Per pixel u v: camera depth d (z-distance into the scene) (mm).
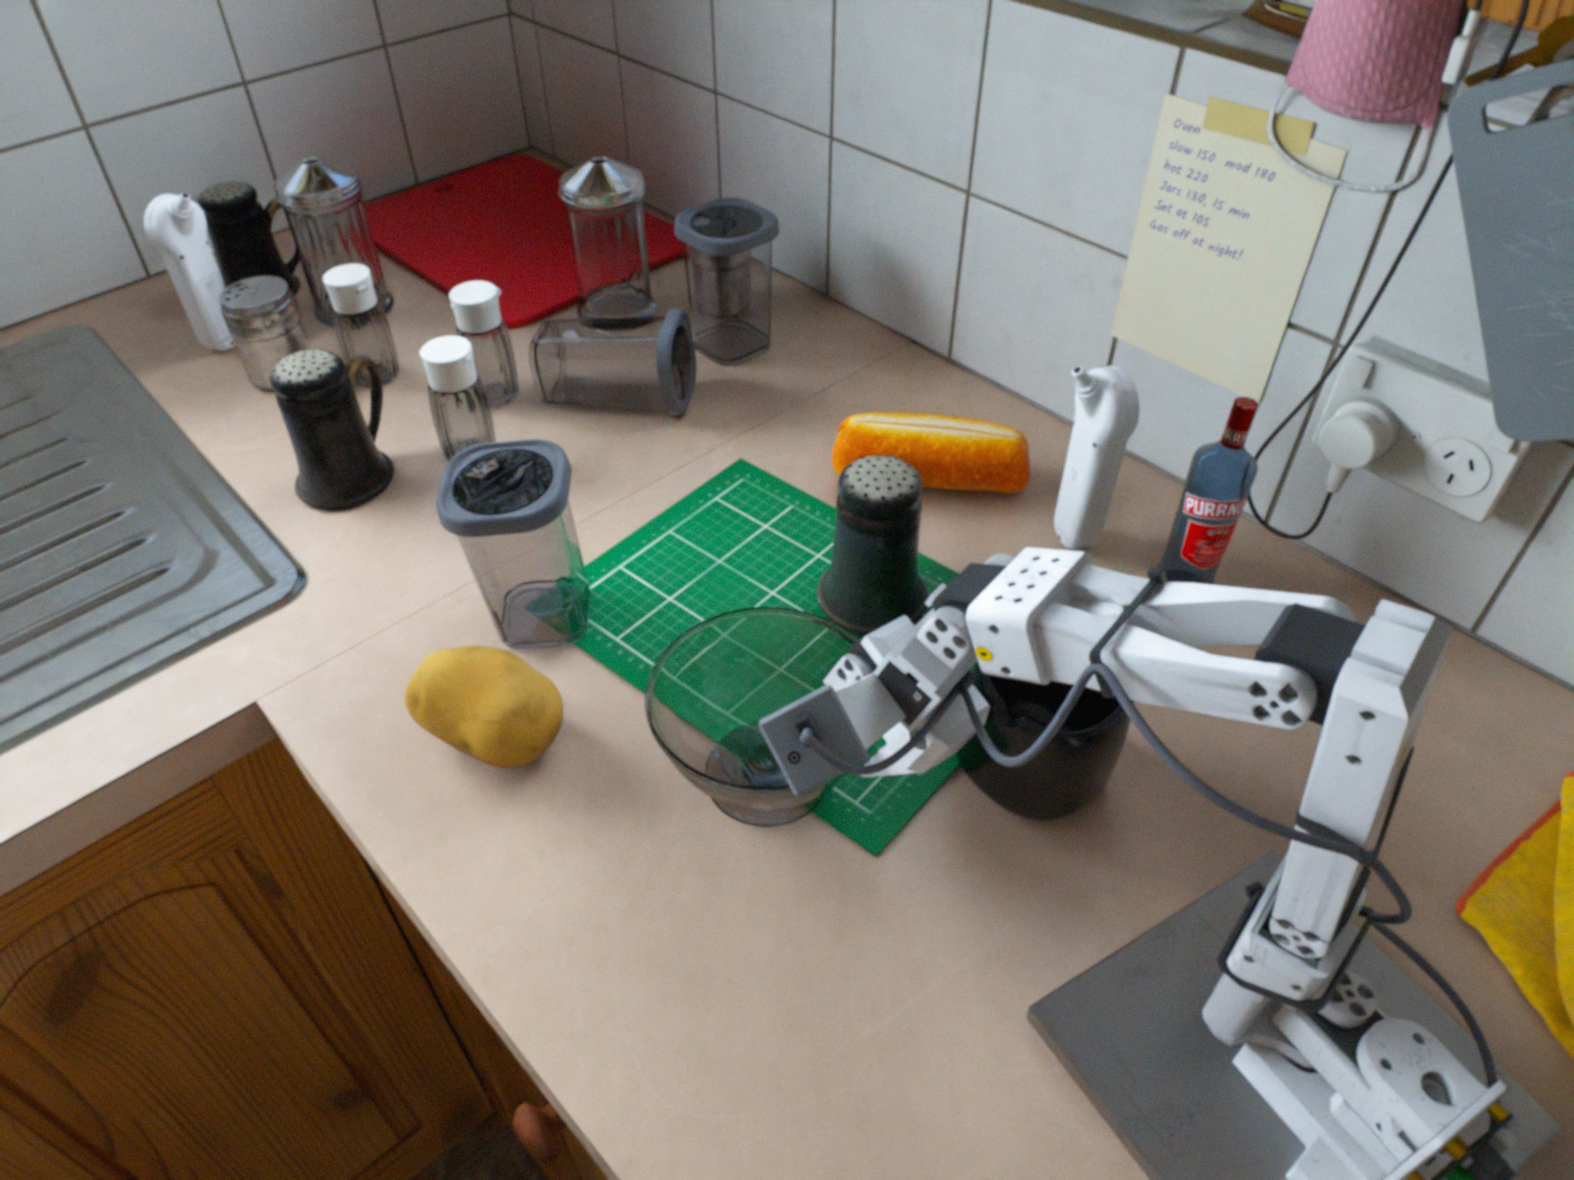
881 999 538
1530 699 676
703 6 969
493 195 1195
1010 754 577
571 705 676
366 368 817
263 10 1027
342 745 654
